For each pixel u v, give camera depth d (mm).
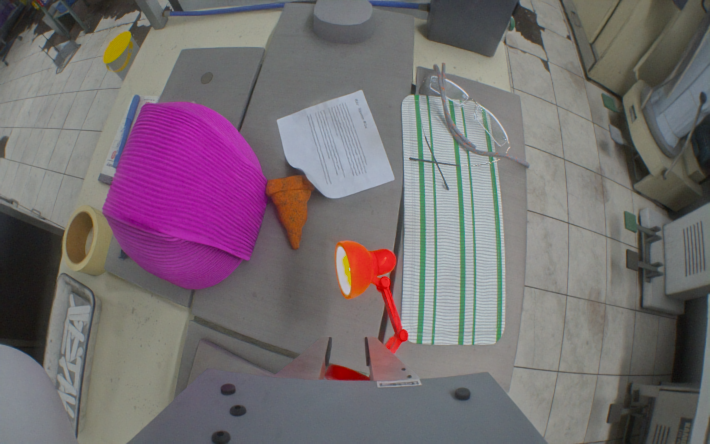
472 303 282
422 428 75
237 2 618
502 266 284
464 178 316
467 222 303
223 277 335
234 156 289
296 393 103
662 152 717
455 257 297
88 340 373
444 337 280
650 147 763
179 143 258
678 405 368
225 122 315
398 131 347
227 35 509
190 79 430
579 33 1208
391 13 397
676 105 542
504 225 296
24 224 1194
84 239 452
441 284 294
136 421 363
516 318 269
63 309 418
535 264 1093
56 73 2165
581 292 1001
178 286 349
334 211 337
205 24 532
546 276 1067
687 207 765
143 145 259
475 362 268
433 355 280
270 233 344
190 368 321
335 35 387
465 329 277
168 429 77
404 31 384
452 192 315
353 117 360
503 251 287
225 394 101
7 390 69
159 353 383
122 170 261
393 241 317
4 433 58
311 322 312
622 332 877
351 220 331
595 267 1005
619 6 741
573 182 1129
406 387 100
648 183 875
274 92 392
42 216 1710
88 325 377
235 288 335
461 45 409
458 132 323
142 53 552
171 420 82
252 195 314
